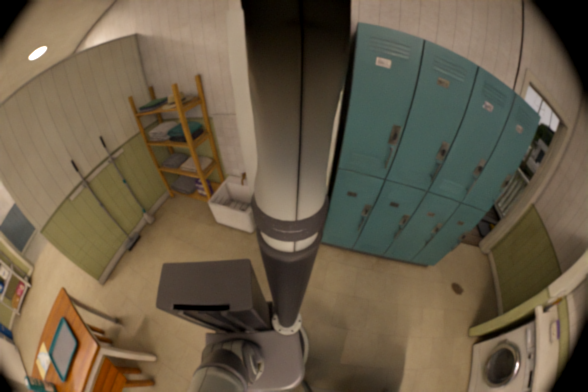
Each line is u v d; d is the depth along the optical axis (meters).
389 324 1.258
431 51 0.461
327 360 1.119
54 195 0.821
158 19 0.911
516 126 0.394
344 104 1.215
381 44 0.550
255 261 1.758
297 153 0.071
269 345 0.452
